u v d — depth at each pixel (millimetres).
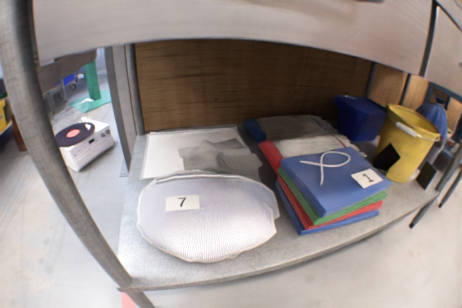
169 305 562
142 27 114
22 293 451
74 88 2417
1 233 623
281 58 889
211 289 621
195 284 414
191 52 796
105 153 1215
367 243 750
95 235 273
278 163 696
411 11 130
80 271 603
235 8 120
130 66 709
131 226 510
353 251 726
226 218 438
